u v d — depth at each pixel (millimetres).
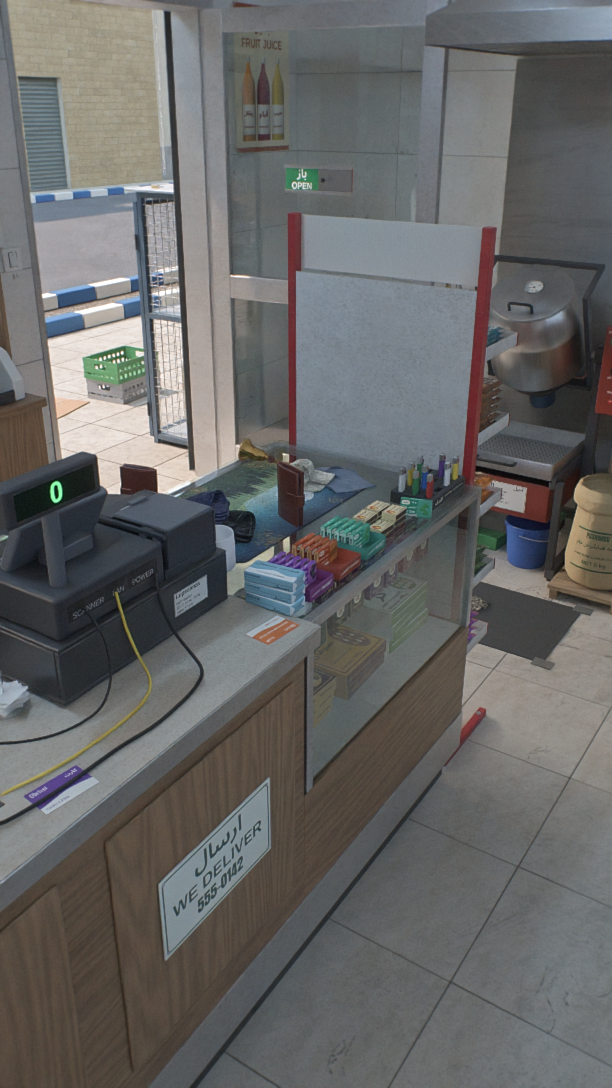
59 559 1356
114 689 1449
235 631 1610
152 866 1396
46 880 1201
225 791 1529
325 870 1989
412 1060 1836
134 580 1479
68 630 1377
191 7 3662
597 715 2879
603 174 3724
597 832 2414
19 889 1119
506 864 2312
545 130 3786
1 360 2950
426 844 2374
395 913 2170
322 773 1871
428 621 2425
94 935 1322
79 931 1289
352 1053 1849
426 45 3113
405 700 2151
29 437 3036
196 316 4346
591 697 2968
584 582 3489
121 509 1605
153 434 5183
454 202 4119
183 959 1545
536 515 3628
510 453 3796
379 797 2159
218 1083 1792
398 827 2414
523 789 2566
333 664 2111
